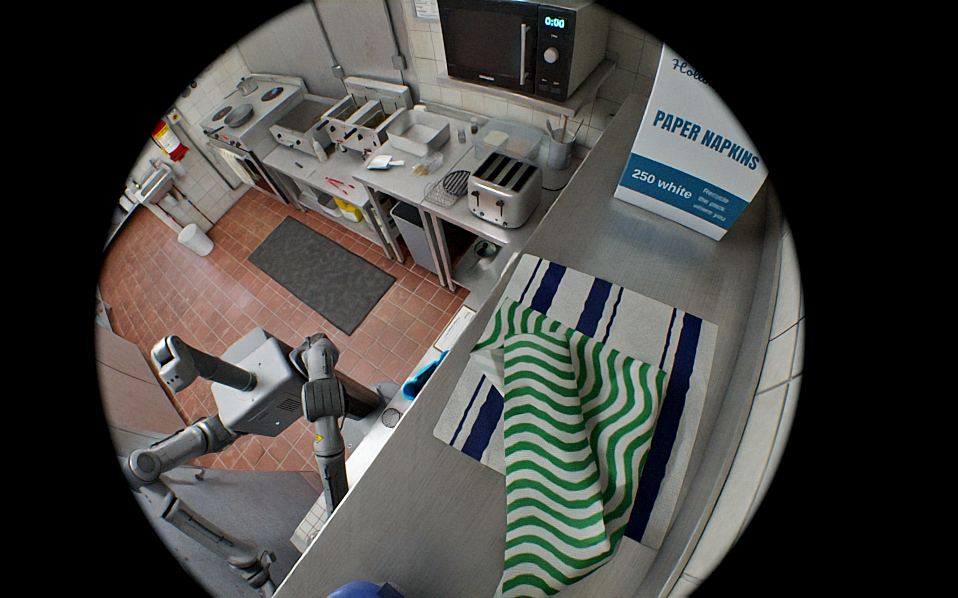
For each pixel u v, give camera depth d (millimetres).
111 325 2863
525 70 944
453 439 272
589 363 279
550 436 245
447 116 1837
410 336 2276
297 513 1371
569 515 229
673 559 190
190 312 2701
